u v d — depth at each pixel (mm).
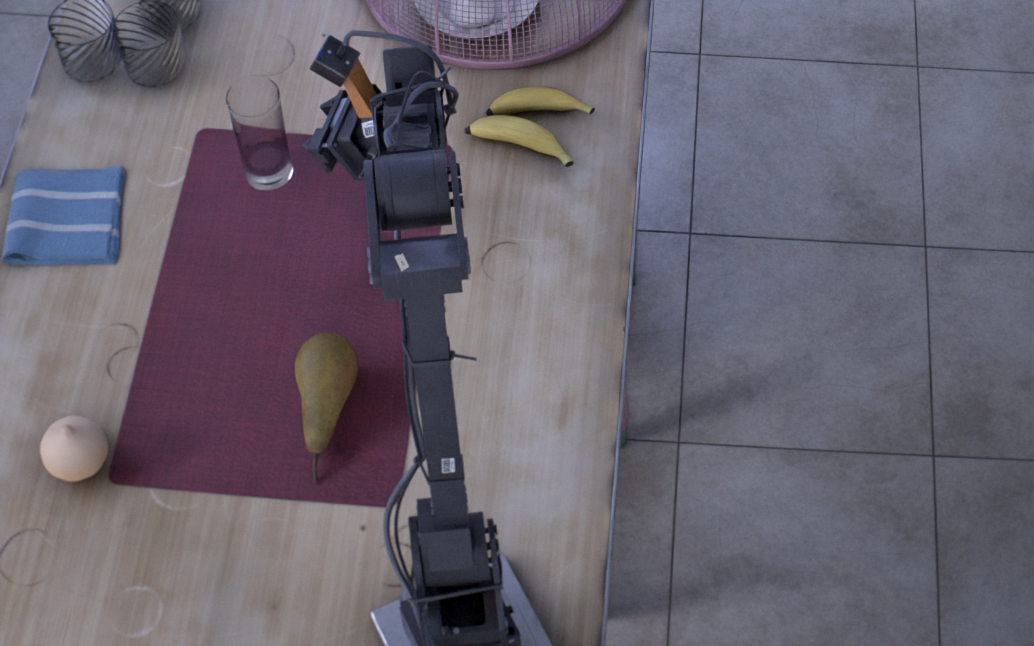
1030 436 2963
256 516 2029
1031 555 2823
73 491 2039
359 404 2126
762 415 2979
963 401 3004
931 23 3547
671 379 3020
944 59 3488
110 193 2304
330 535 2017
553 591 1982
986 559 2818
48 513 2019
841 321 3101
